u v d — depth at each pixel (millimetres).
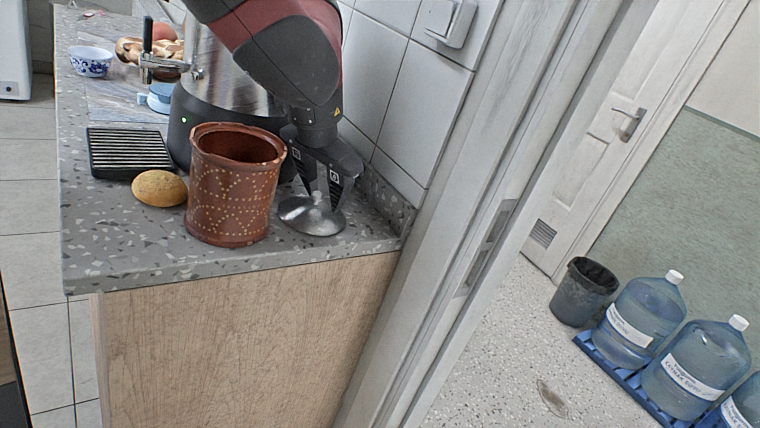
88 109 803
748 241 1808
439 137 677
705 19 1882
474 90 625
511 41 555
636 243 2184
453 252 667
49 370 1255
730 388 1887
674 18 1985
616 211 2256
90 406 1207
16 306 1394
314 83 420
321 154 628
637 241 2179
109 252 522
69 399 1205
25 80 2394
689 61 1943
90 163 627
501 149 581
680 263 2026
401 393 813
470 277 697
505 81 567
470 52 615
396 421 879
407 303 762
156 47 1021
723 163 1864
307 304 722
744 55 1778
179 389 674
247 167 535
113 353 564
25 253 1586
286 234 662
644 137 2122
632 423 1788
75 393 1224
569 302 2199
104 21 1295
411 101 725
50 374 1246
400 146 756
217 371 698
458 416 1564
